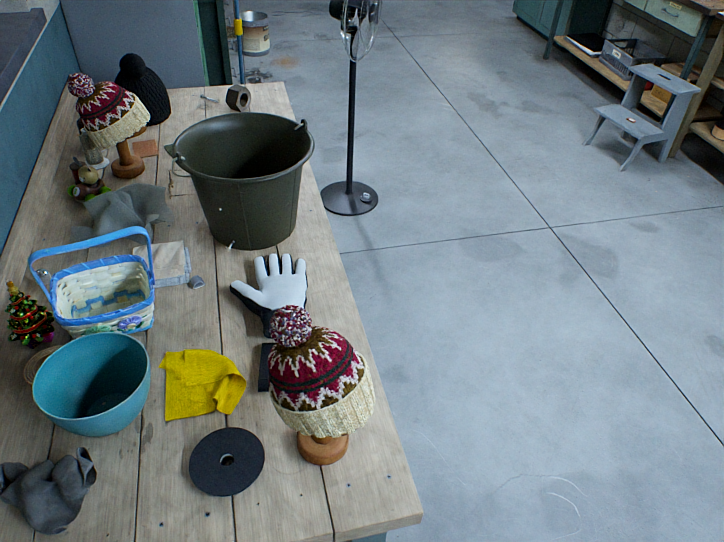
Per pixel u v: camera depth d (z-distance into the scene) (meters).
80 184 1.442
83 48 2.002
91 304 1.147
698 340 2.342
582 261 2.707
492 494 1.793
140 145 1.686
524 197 3.110
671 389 2.141
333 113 3.792
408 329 2.322
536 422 2.005
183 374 1.048
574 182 3.254
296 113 3.769
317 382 0.766
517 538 1.689
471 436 1.951
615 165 3.425
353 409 0.789
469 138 3.605
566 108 4.015
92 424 0.852
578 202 3.096
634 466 1.887
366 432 0.979
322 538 0.848
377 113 3.820
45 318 1.077
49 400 0.915
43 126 1.570
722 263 2.742
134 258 1.132
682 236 2.897
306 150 1.261
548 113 3.938
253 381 1.051
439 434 1.952
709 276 2.662
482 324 2.361
